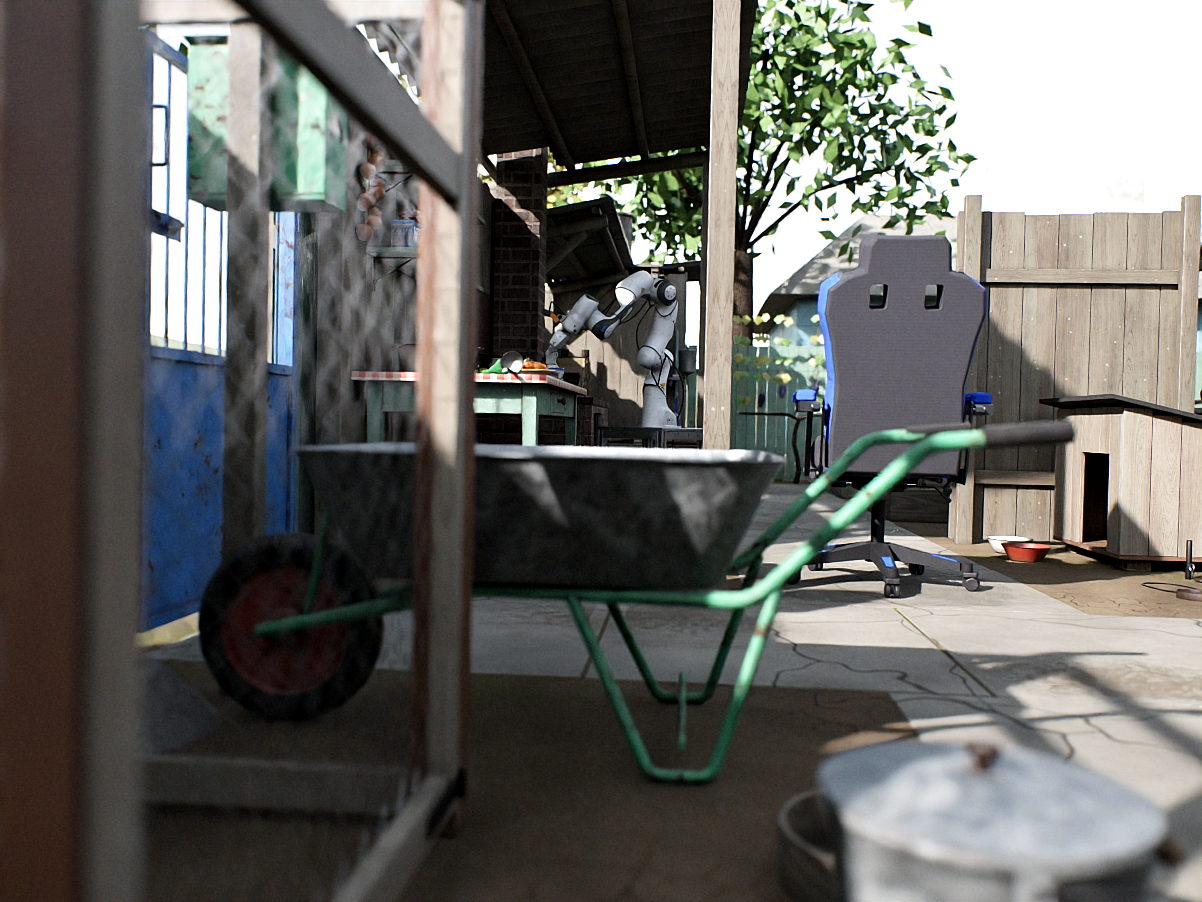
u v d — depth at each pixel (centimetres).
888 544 379.0
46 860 49.2
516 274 607.8
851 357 339.7
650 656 253.1
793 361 1116.6
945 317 332.1
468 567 143.3
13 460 46.1
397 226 382.7
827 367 349.9
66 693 50.5
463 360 137.1
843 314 336.1
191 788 146.0
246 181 207.1
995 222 529.2
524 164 605.8
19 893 47.2
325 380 352.3
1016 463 530.7
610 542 164.1
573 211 655.6
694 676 233.8
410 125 109.7
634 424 893.1
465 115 134.8
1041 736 193.1
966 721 202.1
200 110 213.8
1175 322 522.3
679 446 650.7
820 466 353.2
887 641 277.4
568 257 777.1
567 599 169.3
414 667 140.5
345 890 100.7
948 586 379.0
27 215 46.7
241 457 208.4
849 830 86.2
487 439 531.9
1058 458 507.9
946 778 88.5
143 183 56.4
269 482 320.6
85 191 52.1
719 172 339.1
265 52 208.5
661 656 253.4
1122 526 433.5
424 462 139.8
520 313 608.0
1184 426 430.5
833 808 87.7
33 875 48.2
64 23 49.1
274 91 212.4
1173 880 80.0
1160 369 523.4
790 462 1119.1
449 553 133.8
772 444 1120.5
